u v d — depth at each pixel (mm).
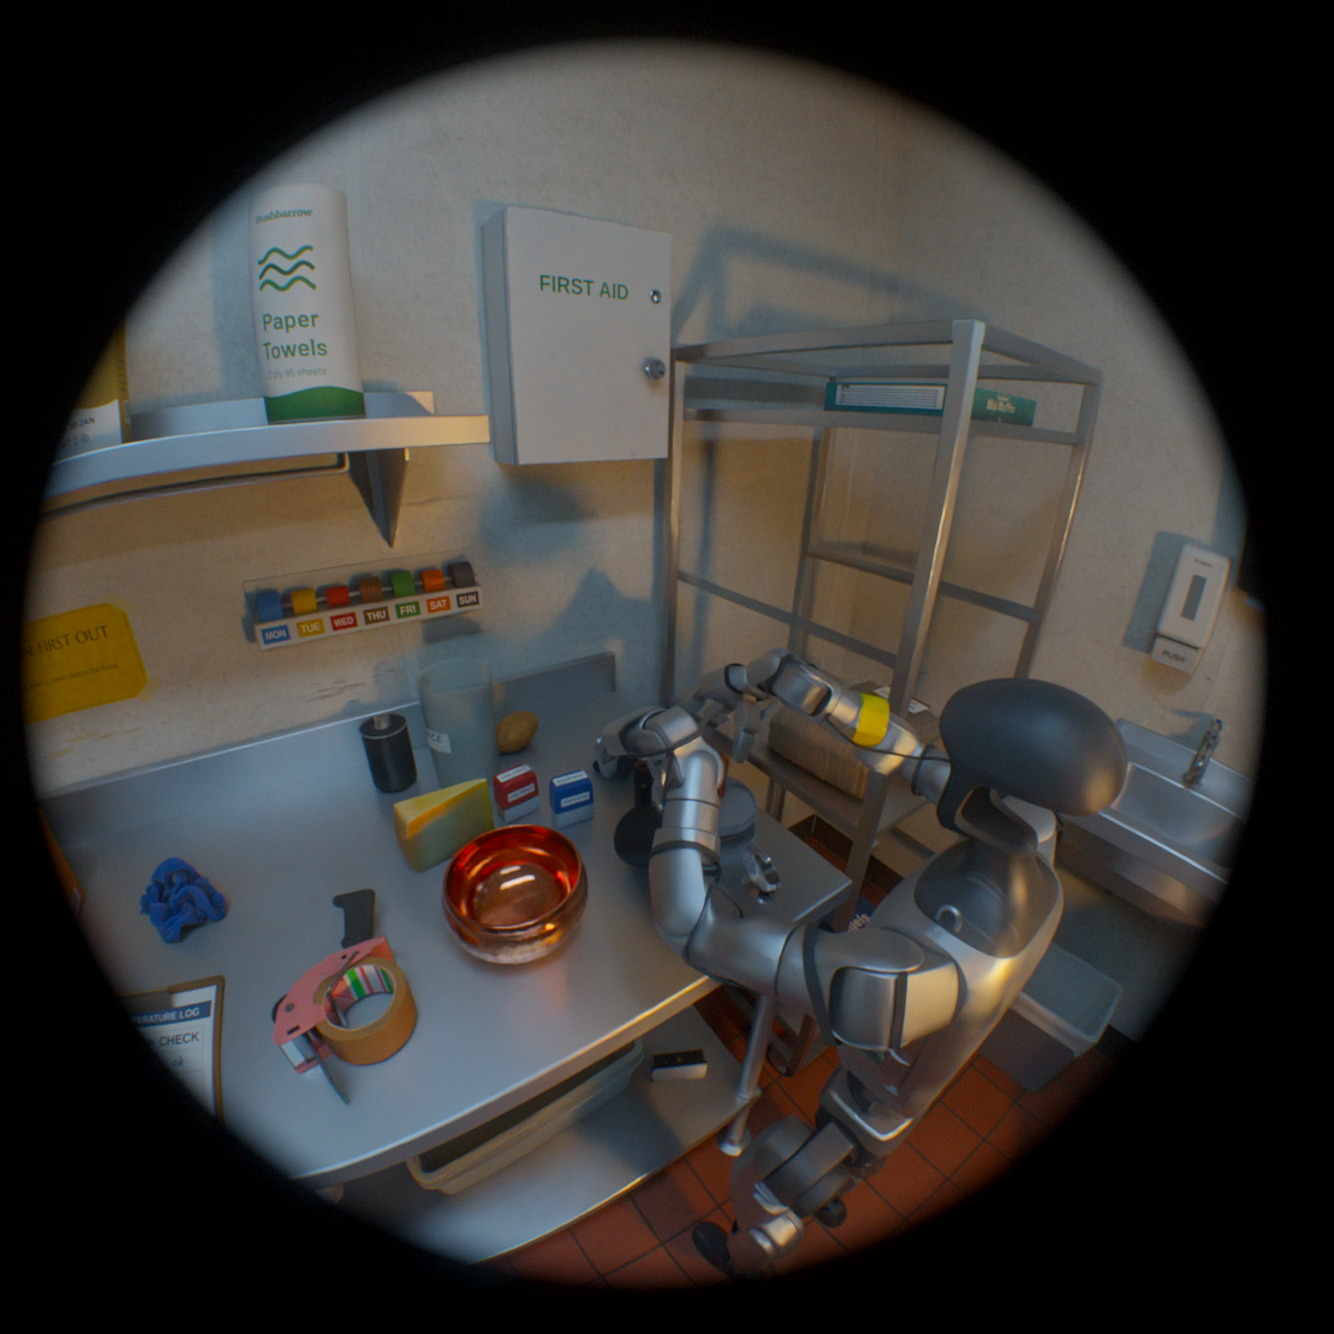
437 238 774
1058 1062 1086
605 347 872
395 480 734
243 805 872
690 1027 1172
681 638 1364
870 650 810
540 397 846
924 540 672
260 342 578
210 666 818
